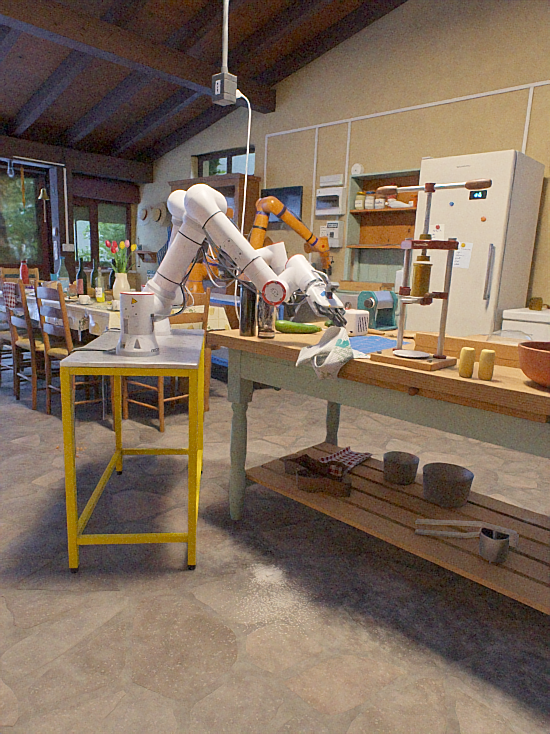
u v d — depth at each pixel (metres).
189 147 6.075
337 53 4.538
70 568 1.756
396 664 1.415
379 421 3.649
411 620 1.595
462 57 3.809
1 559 1.822
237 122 5.485
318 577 1.792
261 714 1.239
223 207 1.797
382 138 4.338
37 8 3.404
